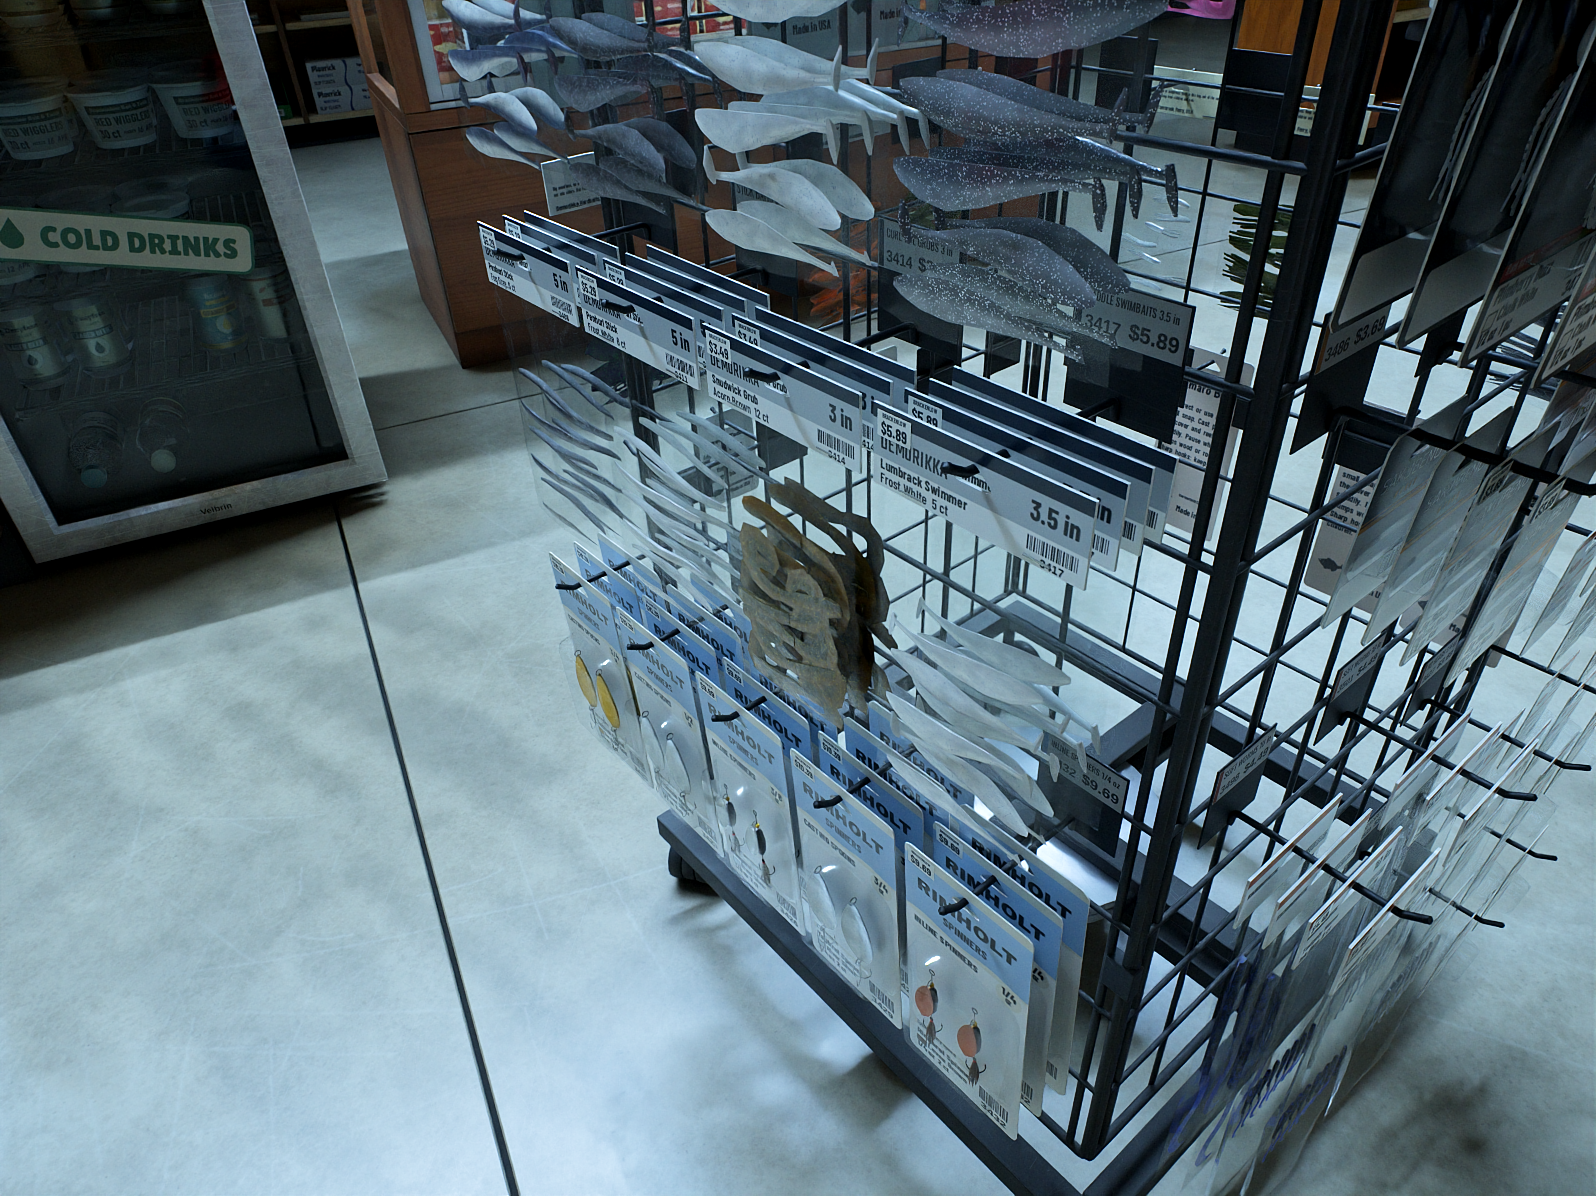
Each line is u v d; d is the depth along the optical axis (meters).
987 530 0.388
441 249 1.944
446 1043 0.923
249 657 1.377
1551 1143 0.819
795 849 0.649
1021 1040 0.528
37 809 1.170
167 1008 0.962
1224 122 0.810
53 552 1.516
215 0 1.278
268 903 1.053
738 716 0.621
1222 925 0.649
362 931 1.022
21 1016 0.961
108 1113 0.883
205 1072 0.910
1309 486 1.620
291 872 1.084
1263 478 0.406
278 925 1.031
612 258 0.578
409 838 1.115
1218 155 0.353
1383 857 0.525
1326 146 0.328
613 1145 0.846
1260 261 0.359
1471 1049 0.883
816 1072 0.889
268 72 3.767
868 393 0.435
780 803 0.632
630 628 0.696
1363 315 0.367
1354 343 0.394
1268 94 0.773
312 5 3.723
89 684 1.344
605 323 0.550
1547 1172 0.802
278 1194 0.825
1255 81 0.780
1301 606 1.379
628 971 0.975
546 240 0.600
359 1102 0.883
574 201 0.754
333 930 1.024
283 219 1.428
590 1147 0.845
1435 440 0.383
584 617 0.760
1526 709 1.208
